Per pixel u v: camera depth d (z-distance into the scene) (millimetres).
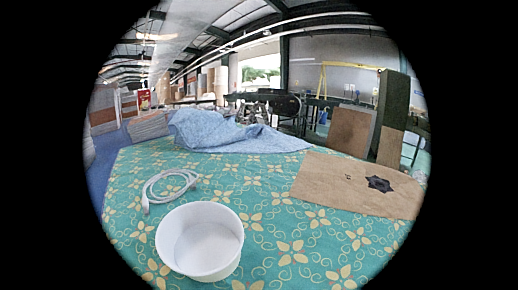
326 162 314
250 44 7622
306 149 394
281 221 161
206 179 242
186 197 191
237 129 549
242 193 209
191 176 227
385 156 1733
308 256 111
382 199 172
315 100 2688
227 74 9586
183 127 361
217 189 218
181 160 304
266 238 137
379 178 234
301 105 2467
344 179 243
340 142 2338
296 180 246
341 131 2323
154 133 462
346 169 280
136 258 78
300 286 79
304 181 243
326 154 358
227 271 84
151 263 81
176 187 210
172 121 381
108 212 115
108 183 175
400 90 1388
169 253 89
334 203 183
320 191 214
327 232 137
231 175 259
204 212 139
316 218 162
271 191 219
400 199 158
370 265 78
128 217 125
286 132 3438
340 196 197
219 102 9917
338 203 182
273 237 138
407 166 1687
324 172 271
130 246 86
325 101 2535
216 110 508
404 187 187
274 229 149
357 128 2105
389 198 170
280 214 172
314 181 242
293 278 89
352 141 2175
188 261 94
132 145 380
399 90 1402
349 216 156
